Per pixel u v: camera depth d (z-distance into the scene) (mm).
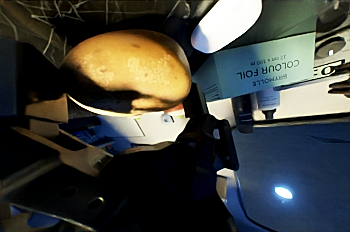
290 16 66
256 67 98
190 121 81
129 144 1074
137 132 816
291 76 108
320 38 123
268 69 101
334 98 229
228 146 71
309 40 100
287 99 270
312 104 251
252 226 640
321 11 69
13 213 1470
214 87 108
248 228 675
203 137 53
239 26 55
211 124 66
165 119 562
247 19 51
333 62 125
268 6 53
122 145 1217
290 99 267
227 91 100
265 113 258
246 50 92
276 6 55
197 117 73
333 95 228
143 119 690
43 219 1499
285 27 78
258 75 101
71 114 205
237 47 90
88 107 52
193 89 70
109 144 1226
